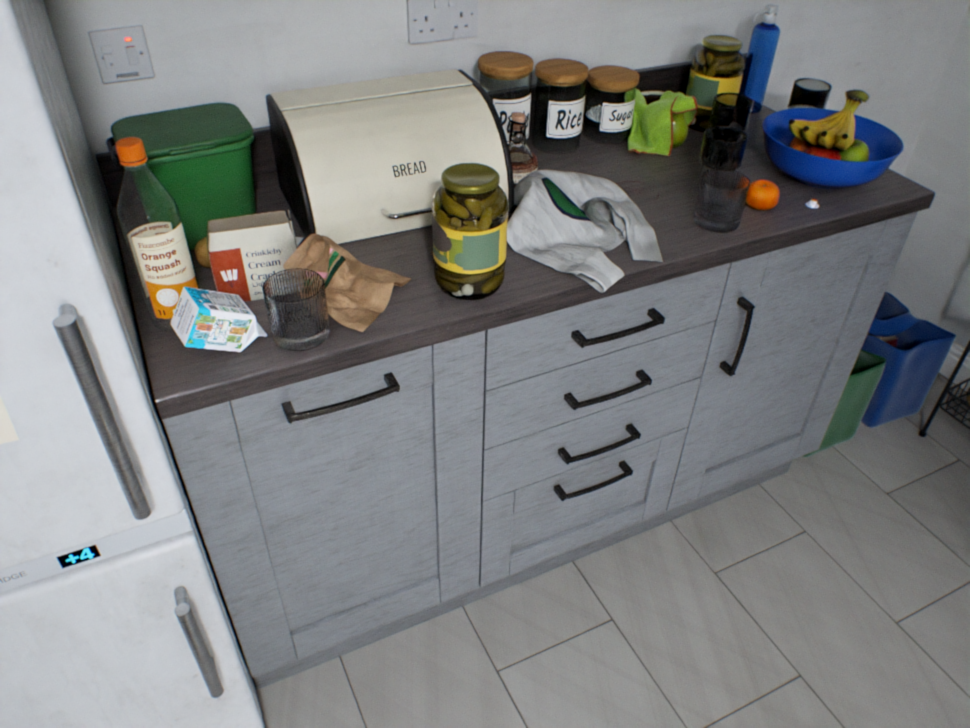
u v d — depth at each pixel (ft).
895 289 8.554
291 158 4.139
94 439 3.018
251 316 3.478
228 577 4.257
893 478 7.065
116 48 4.153
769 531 6.563
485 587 5.917
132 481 2.976
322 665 5.535
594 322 4.362
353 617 5.018
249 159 4.119
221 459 3.738
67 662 3.682
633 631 5.802
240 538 4.118
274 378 3.511
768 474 6.944
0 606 3.300
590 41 5.470
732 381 5.438
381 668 5.528
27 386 2.761
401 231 4.458
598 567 6.247
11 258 2.477
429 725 5.215
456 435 4.406
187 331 3.348
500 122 4.506
